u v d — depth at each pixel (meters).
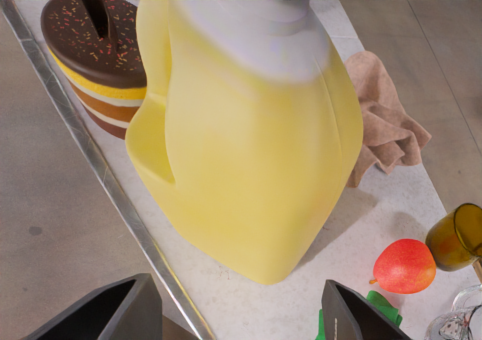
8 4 0.219
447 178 1.711
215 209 0.170
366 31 1.531
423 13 1.781
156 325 0.092
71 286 0.848
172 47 0.107
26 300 0.792
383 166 0.393
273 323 0.311
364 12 1.539
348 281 0.360
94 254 0.883
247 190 0.147
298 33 0.115
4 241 0.777
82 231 0.873
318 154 0.148
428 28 1.787
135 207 0.259
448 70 1.833
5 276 0.773
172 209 0.199
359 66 0.355
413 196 0.427
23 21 0.224
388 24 1.618
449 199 1.699
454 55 1.883
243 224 0.175
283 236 0.182
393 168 0.411
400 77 1.616
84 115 0.245
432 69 1.758
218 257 0.258
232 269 0.278
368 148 0.393
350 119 0.161
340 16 0.397
